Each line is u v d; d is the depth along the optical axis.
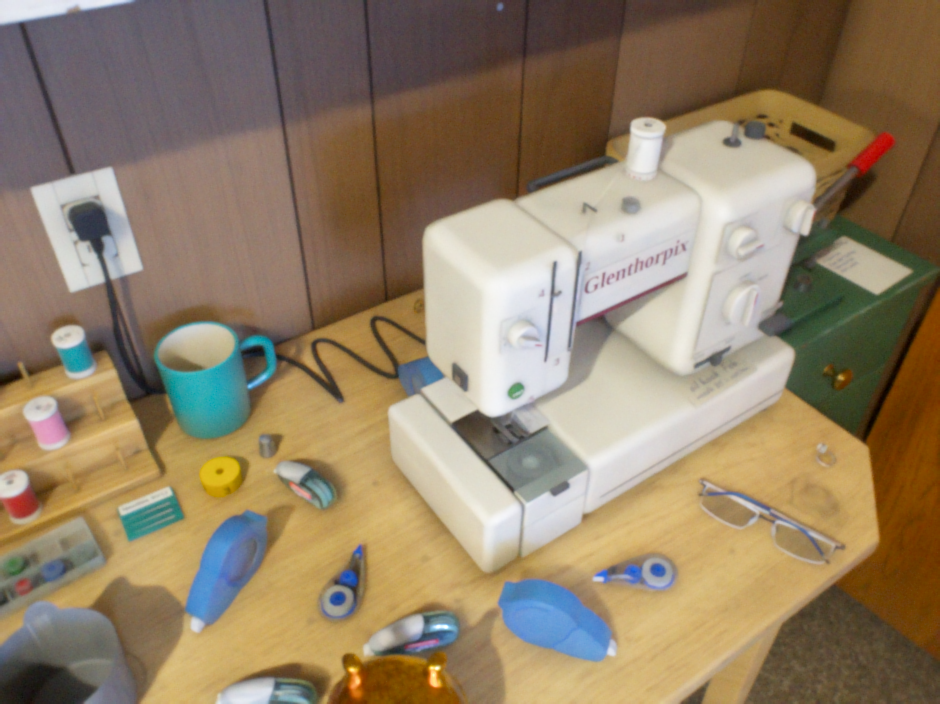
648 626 0.702
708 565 0.750
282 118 0.827
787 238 0.756
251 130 0.811
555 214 0.653
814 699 1.418
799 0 1.196
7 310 0.769
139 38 0.705
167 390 0.824
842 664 1.468
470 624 0.701
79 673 0.660
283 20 0.769
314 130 0.852
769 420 0.891
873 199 1.363
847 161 1.105
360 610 0.710
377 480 0.819
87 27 0.677
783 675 1.451
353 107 0.864
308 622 0.700
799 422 0.889
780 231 0.740
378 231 0.976
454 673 0.668
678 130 1.167
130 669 0.666
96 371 0.799
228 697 0.626
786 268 0.789
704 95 1.190
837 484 0.824
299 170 0.868
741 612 0.714
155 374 0.904
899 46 1.234
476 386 0.653
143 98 0.734
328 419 0.882
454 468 0.721
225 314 0.914
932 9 1.176
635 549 0.762
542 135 1.046
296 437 0.862
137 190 0.778
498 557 0.718
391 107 0.891
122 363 0.872
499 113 0.984
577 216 0.651
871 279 1.126
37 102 0.686
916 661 1.474
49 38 0.666
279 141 0.836
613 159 0.729
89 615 0.630
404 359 0.957
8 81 0.665
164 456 0.839
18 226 0.733
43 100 0.688
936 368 1.228
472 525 0.706
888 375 1.465
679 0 1.055
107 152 0.742
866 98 1.308
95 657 0.667
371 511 0.790
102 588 0.722
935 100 1.220
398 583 0.730
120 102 0.725
